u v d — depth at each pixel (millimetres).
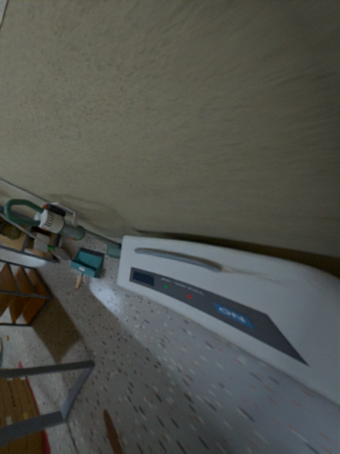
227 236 357
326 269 375
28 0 100
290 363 255
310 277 262
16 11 109
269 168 162
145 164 228
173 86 117
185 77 109
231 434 453
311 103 114
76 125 218
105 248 1009
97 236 745
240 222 279
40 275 1524
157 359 544
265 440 432
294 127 127
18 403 833
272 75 103
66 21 105
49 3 98
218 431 463
